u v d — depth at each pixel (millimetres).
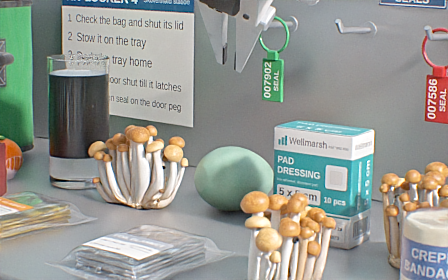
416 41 903
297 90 994
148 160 923
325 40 965
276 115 1015
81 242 808
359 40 941
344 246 798
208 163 890
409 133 920
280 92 968
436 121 865
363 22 936
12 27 1089
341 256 780
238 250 794
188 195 970
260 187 897
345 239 796
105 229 847
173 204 935
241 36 900
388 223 769
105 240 742
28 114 1125
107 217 886
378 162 946
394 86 924
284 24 956
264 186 902
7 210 820
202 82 1071
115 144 920
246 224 649
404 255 599
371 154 810
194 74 1077
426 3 890
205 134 1078
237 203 892
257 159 903
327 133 794
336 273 738
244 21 847
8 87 1096
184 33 1075
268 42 1009
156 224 866
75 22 1180
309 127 816
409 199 742
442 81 857
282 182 823
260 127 1029
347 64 953
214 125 1068
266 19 857
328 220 678
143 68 1120
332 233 802
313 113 986
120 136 920
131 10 1120
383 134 938
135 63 1127
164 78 1102
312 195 808
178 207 924
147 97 1122
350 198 789
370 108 943
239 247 802
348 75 954
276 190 828
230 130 1055
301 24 981
